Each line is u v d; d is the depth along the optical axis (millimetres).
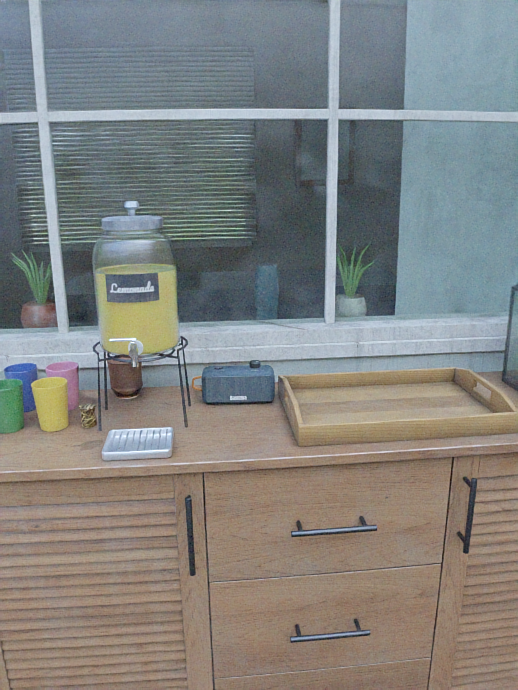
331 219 1458
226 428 1194
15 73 3436
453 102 1506
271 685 1224
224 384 1302
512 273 1663
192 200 3750
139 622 1149
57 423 1183
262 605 1162
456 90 1496
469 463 1119
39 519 1074
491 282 1657
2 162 3594
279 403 1328
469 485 1098
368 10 3560
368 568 1163
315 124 3694
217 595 1145
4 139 3558
